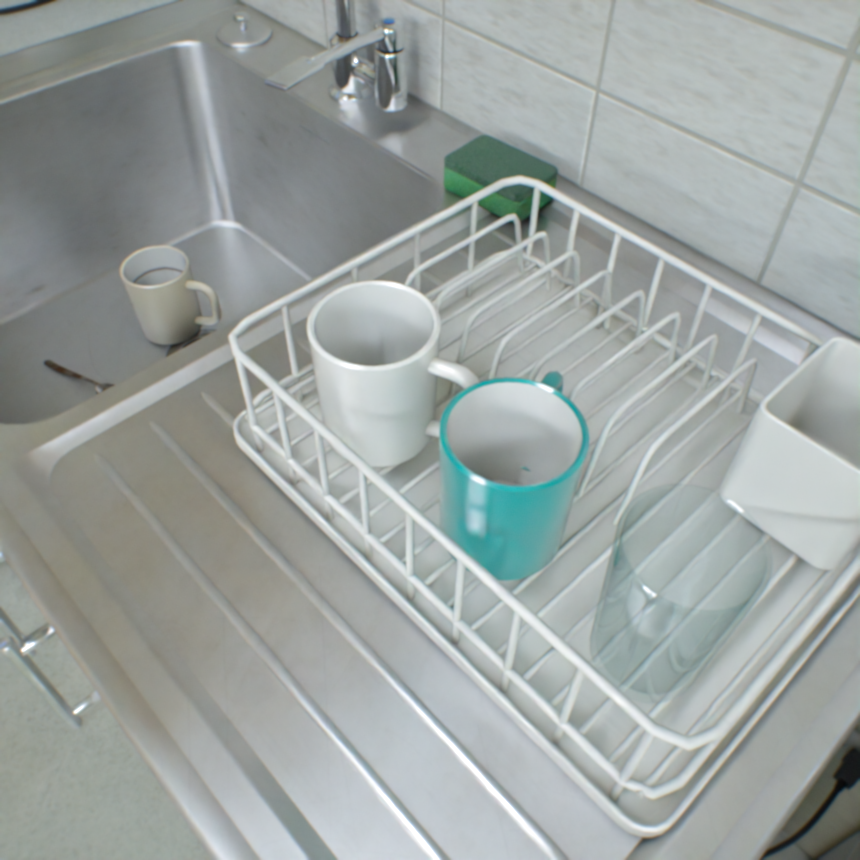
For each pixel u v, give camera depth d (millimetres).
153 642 482
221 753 439
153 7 1060
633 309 692
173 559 525
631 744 446
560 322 671
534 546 451
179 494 559
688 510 549
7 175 940
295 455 575
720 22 607
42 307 1050
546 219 776
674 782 406
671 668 475
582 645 484
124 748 1319
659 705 432
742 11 591
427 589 475
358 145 871
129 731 445
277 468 567
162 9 1056
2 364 982
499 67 793
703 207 703
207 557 526
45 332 1019
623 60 686
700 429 561
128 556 526
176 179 1096
